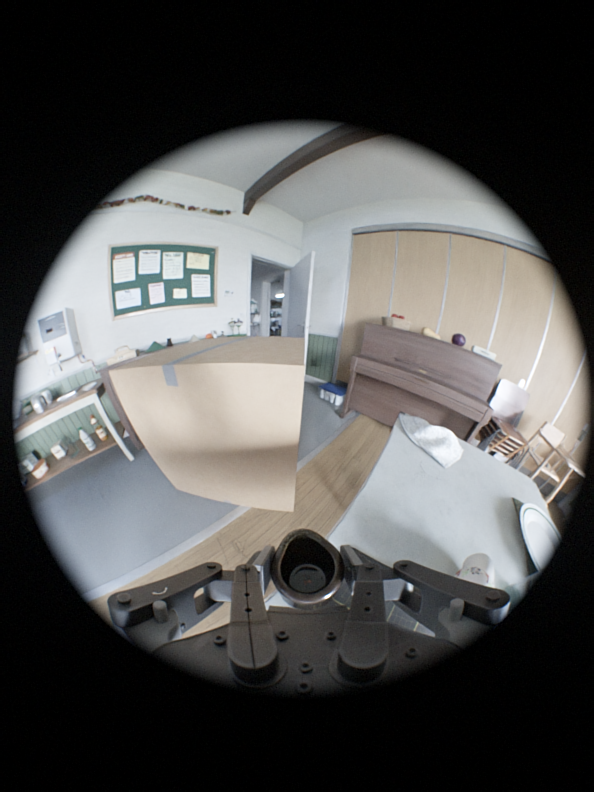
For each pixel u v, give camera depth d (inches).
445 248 28.19
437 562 5.04
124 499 23.61
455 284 33.72
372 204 32.98
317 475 44.07
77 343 17.06
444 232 24.17
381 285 55.84
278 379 15.66
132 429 35.98
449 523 7.20
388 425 66.08
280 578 2.45
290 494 28.34
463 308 35.96
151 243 21.95
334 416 73.62
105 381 24.50
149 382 15.57
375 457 51.28
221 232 37.91
